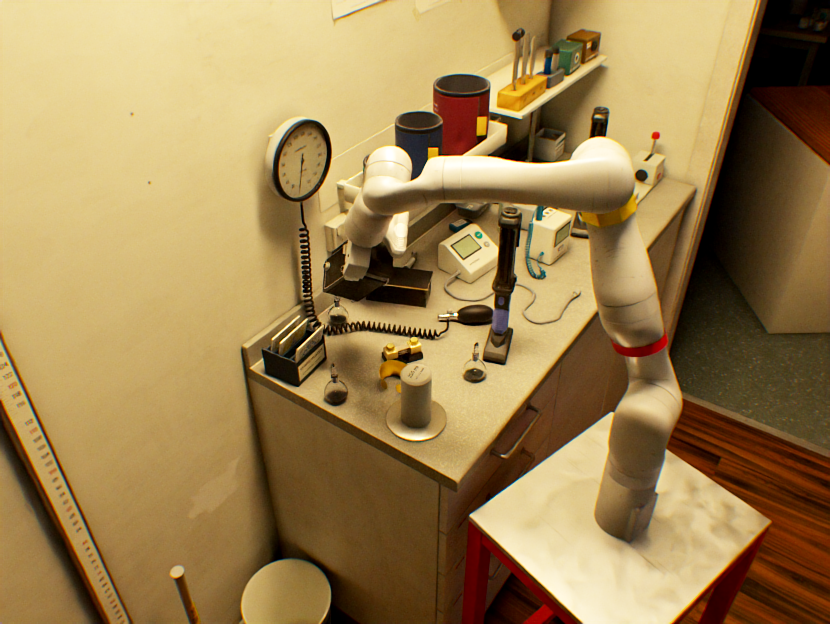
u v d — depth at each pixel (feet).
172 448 4.777
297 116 4.658
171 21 3.641
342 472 5.026
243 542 5.900
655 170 6.969
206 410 4.931
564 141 7.822
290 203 4.903
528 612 6.653
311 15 4.444
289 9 4.276
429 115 5.141
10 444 3.726
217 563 5.692
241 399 5.212
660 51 6.743
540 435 5.712
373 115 5.336
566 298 5.662
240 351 5.012
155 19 3.562
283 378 4.950
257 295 4.954
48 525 4.126
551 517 4.445
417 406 4.438
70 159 3.447
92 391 4.051
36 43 3.124
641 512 4.149
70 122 3.381
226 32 3.951
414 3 5.271
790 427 8.424
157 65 3.663
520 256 6.164
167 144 3.886
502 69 6.692
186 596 5.011
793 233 9.119
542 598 4.152
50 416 3.873
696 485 4.617
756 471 7.914
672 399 3.786
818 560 7.020
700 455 8.114
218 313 4.690
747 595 6.744
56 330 3.716
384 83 5.310
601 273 3.519
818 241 8.899
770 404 8.732
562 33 7.226
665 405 3.739
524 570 4.181
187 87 3.864
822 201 8.558
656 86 6.929
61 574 4.343
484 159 3.376
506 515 4.464
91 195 3.610
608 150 3.189
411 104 5.701
